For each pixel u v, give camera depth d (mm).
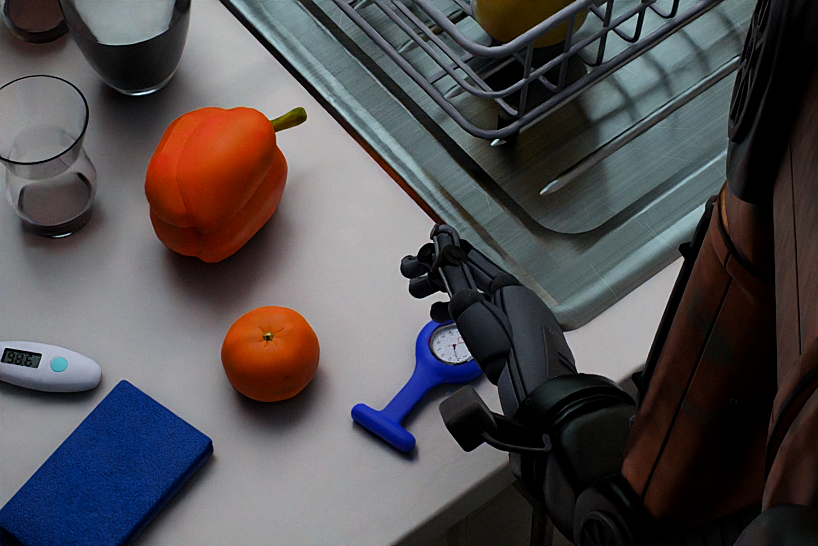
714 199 777
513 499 1246
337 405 1105
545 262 1152
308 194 1184
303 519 1066
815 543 357
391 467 1083
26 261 1161
